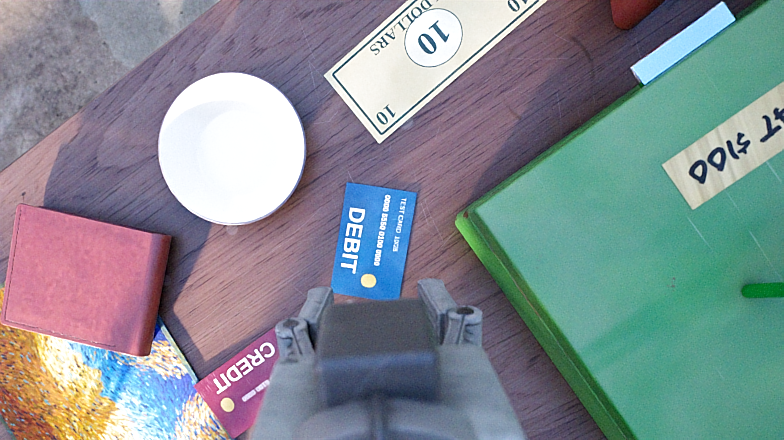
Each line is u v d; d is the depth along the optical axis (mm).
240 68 352
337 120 350
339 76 346
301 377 146
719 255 255
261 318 368
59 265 352
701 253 255
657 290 259
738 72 246
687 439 265
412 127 346
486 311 354
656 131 252
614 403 267
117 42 1115
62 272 353
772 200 250
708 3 324
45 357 382
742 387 260
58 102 1141
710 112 249
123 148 364
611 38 330
